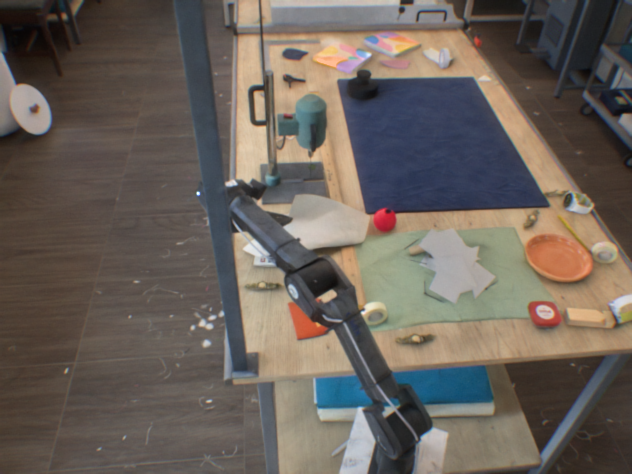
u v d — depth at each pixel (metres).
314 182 1.552
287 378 1.116
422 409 0.892
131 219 2.759
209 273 2.502
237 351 1.060
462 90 1.962
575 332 1.198
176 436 1.933
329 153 1.661
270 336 1.176
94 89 3.707
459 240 1.347
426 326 1.203
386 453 0.890
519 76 3.960
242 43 2.227
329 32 2.321
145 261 2.549
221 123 3.424
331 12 2.320
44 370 2.116
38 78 3.808
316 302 0.885
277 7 2.304
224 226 0.835
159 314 2.325
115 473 1.834
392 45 2.194
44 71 3.884
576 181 3.059
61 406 2.007
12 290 2.406
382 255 1.358
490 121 1.813
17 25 4.056
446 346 1.165
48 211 2.792
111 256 2.568
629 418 2.014
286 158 1.651
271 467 1.497
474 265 1.322
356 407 1.733
